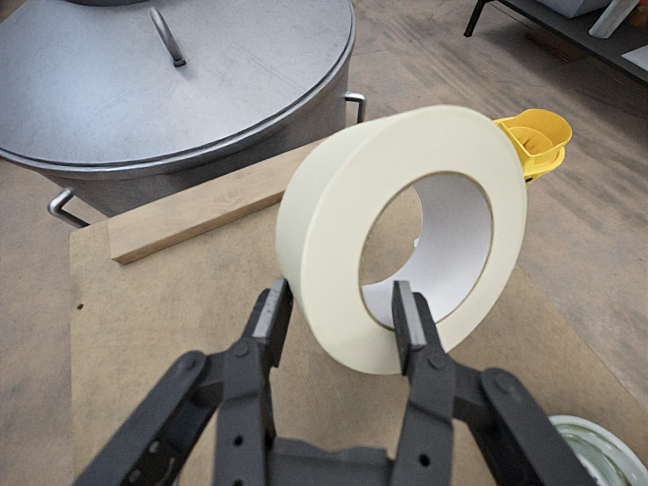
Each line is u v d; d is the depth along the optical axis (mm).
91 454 214
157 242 282
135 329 258
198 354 92
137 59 447
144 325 259
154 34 455
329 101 578
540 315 250
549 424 67
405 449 61
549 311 251
